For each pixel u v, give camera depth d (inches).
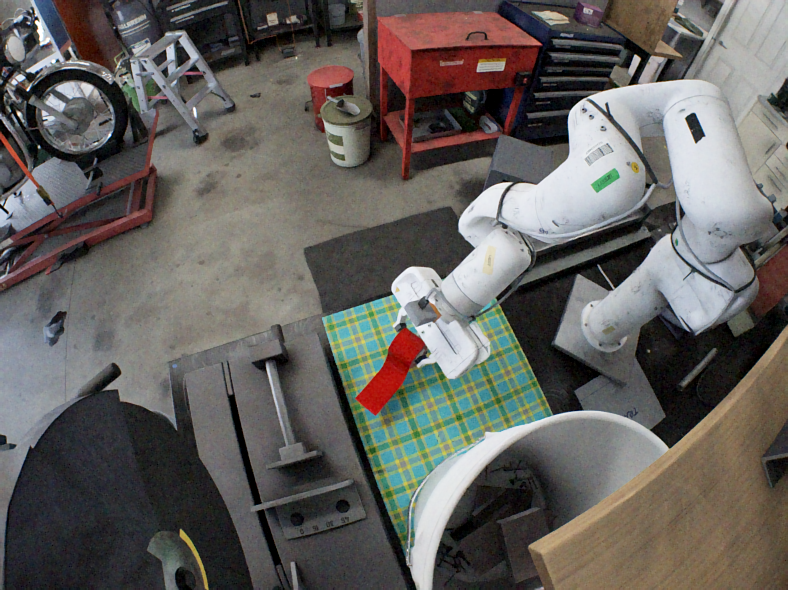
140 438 10.76
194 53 80.74
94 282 69.94
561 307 29.90
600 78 71.27
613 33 62.33
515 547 15.81
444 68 58.83
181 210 80.02
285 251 74.27
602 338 26.69
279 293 69.57
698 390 25.83
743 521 4.61
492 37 57.91
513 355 27.76
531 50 59.36
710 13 81.36
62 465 6.05
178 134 95.39
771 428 5.59
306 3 116.03
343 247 74.68
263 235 76.23
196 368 26.67
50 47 80.37
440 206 80.75
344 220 78.32
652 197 86.47
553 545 5.02
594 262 32.29
